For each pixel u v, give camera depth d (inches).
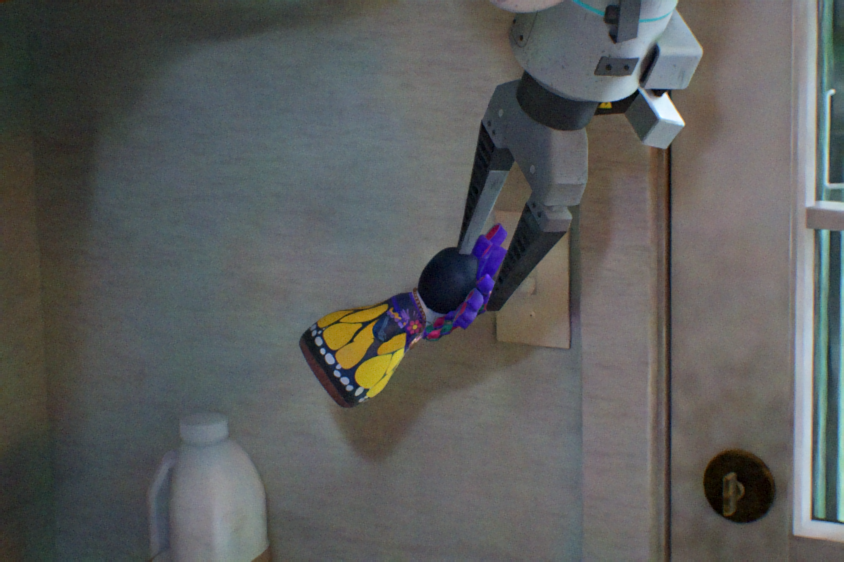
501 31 79.73
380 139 82.68
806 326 77.38
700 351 78.84
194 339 87.98
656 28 64.23
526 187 80.44
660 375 79.51
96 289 89.61
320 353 72.08
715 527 79.85
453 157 81.50
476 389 82.88
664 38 65.25
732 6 75.97
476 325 82.38
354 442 85.63
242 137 85.28
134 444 90.22
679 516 80.39
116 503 91.17
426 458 84.37
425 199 82.33
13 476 90.25
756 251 77.23
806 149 76.10
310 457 86.64
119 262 88.87
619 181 78.03
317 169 84.10
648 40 64.38
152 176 87.42
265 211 85.45
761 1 75.49
